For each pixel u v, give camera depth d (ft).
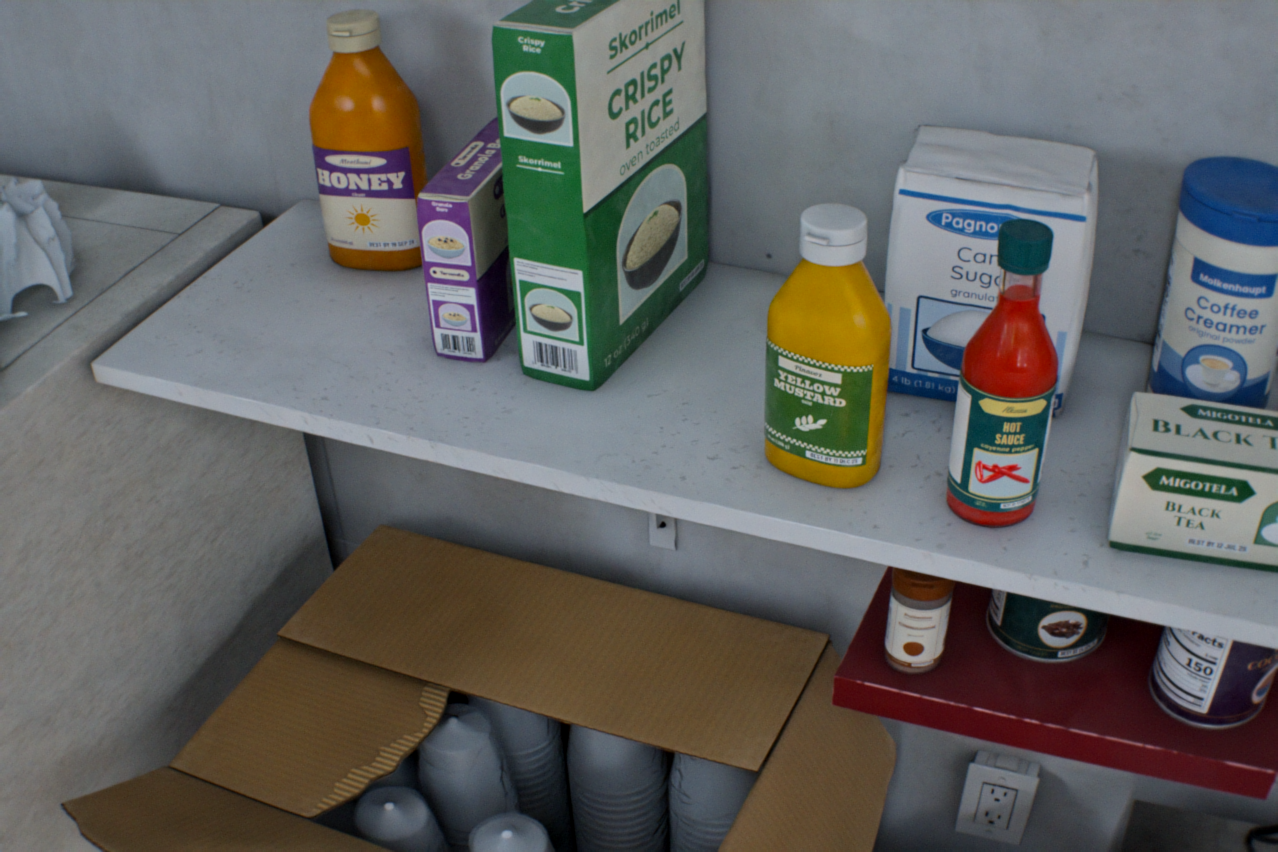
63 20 4.264
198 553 4.292
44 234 3.691
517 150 3.087
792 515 3.022
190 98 4.258
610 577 4.785
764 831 3.742
